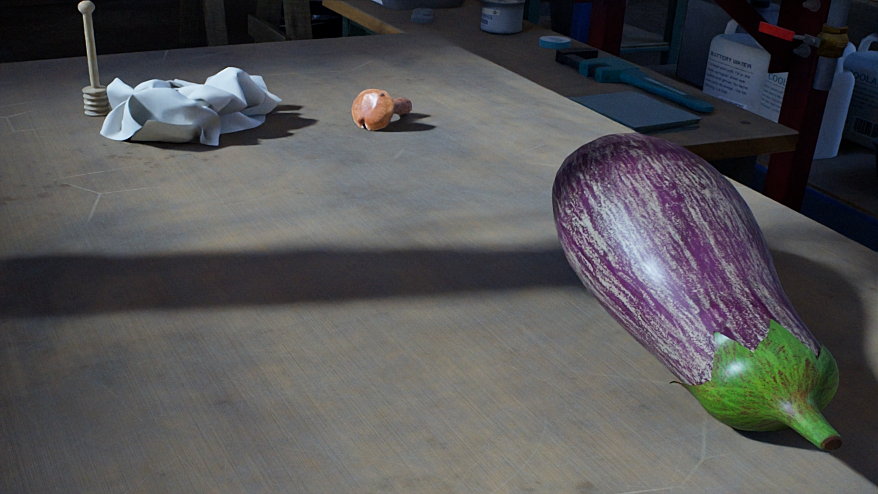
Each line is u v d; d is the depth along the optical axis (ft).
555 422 1.609
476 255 2.145
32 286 1.954
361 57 3.535
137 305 1.903
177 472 1.461
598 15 8.026
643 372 1.750
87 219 2.244
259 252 2.124
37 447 1.498
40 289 1.945
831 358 1.542
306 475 1.468
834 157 8.028
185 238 2.173
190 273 2.028
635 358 1.791
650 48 11.174
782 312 1.606
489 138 2.811
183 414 1.593
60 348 1.754
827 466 1.518
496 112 3.023
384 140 2.768
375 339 1.823
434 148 2.723
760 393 1.495
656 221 1.743
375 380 1.702
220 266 2.060
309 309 1.913
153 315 1.871
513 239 2.222
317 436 1.555
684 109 5.357
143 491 1.418
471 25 6.910
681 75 9.902
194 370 1.709
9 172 2.482
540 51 6.336
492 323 1.888
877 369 1.777
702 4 9.404
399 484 1.457
